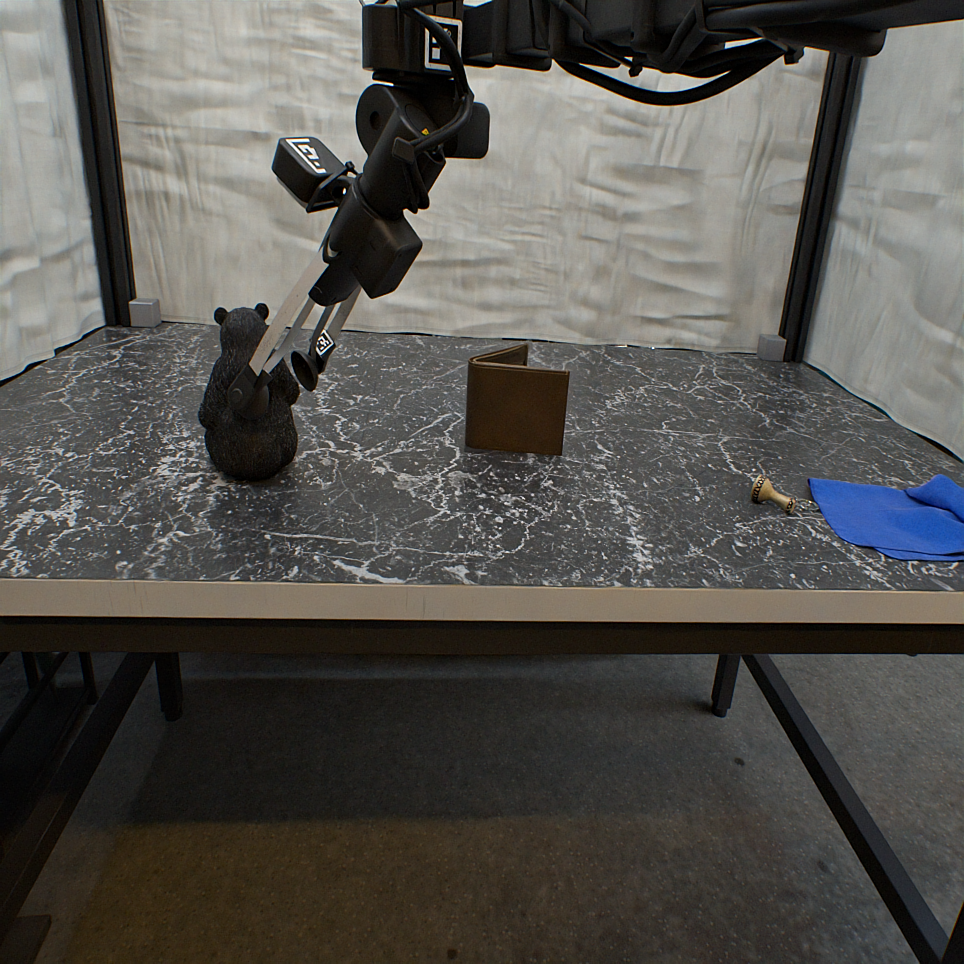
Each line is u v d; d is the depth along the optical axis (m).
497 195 1.199
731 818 1.320
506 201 1.207
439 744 1.426
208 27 1.068
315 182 0.561
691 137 1.195
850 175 1.184
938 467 0.883
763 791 1.383
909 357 1.008
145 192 1.144
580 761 1.416
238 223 1.169
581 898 1.155
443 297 1.245
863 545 0.676
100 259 1.121
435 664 1.642
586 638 0.608
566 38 0.402
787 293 1.285
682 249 1.260
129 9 1.056
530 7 0.434
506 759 1.405
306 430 0.825
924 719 1.603
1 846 1.118
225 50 1.083
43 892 1.092
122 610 0.545
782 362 1.294
